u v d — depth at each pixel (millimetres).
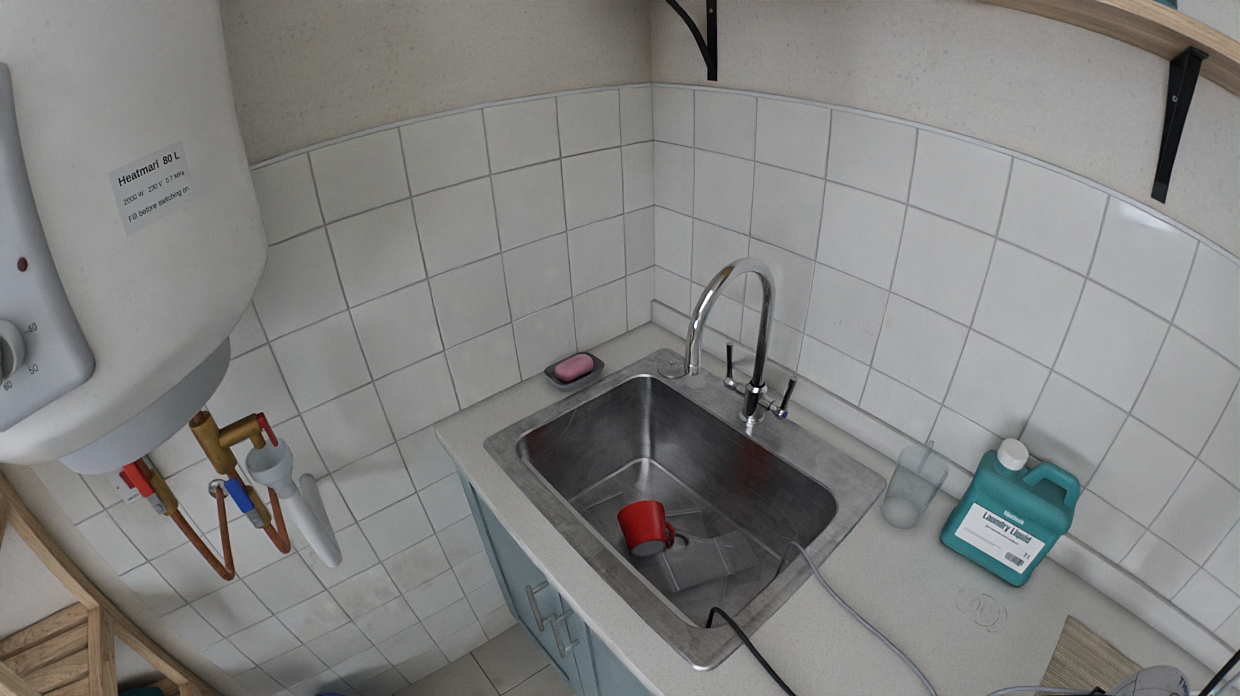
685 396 1054
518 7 756
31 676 379
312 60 598
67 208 196
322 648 1052
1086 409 520
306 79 606
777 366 1020
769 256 946
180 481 691
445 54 724
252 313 694
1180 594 370
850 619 608
